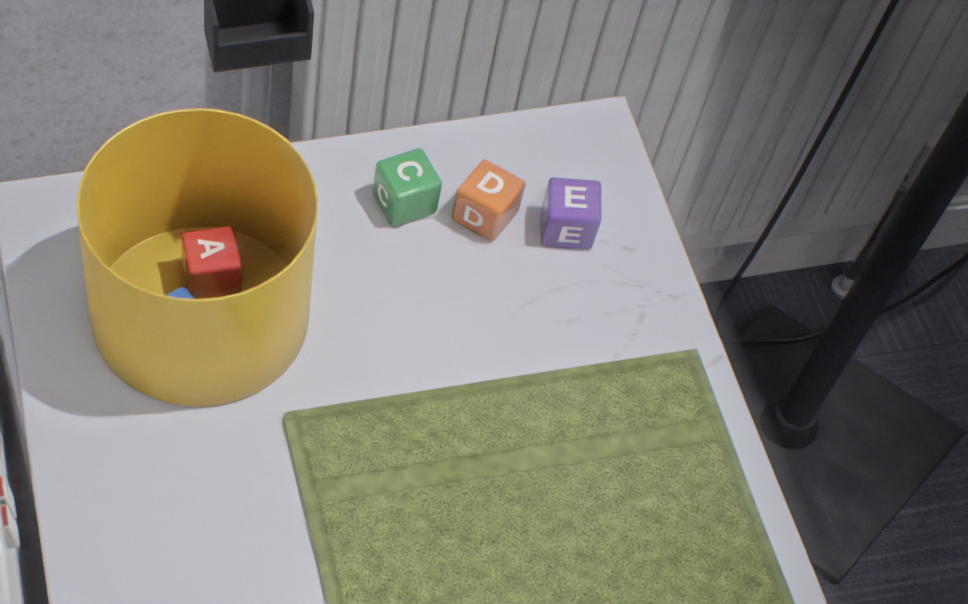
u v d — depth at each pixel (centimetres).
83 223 98.9
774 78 166.9
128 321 96.9
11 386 138.8
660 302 107.6
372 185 112.2
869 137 178.2
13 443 123.4
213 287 105.5
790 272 212.9
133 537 98.5
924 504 196.3
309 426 102.1
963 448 200.2
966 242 215.3
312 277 108.3
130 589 96.8
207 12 121.6
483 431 102.1
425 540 98.2
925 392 204.1
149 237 109.4
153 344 97.6
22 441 145.1
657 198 111.9
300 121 160.1
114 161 100.3
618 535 98.6
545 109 115.7
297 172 99.6
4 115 162.4
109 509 99.4
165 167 103.9
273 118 170.3
